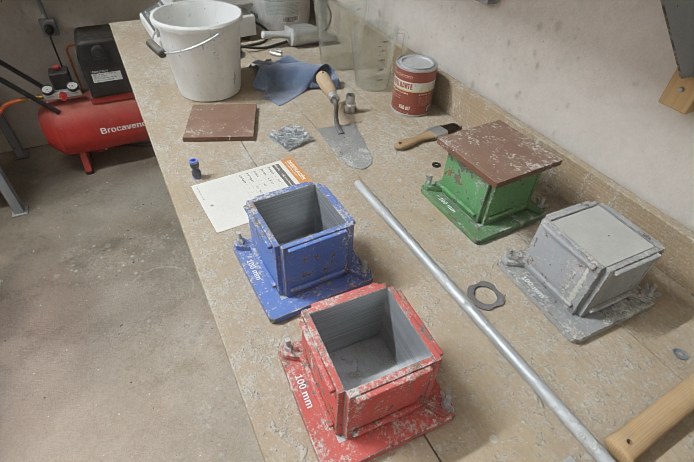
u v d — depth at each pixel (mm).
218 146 935
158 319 1607
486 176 687
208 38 962
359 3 1382
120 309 1632
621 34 706
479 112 990
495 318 636
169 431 1317
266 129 995
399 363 552
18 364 1453
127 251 1848
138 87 1118
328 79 1011
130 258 1820
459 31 1027
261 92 1129
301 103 1095
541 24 830
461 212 791
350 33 1407
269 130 992
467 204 775
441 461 489
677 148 681
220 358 1503
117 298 1668
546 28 823
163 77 1167
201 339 1554
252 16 1343
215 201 799
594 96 778
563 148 840
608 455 487
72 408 1354
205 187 828
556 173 850
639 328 634
